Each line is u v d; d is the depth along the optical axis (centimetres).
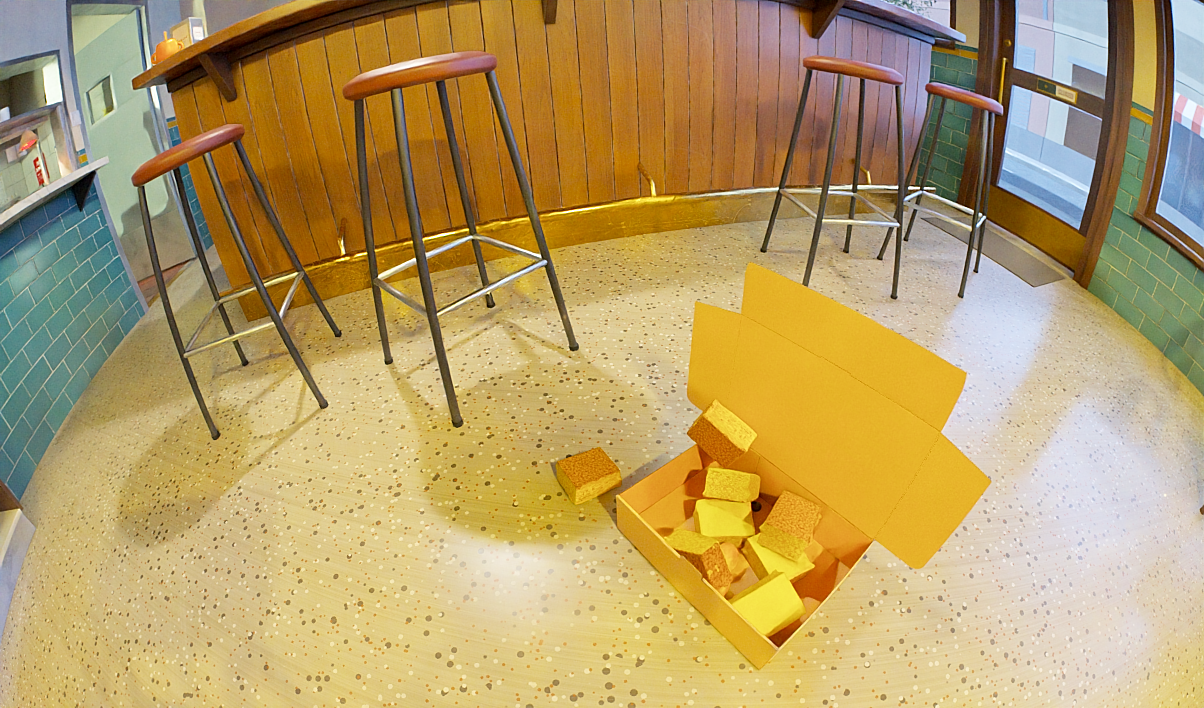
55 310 110.1
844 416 58.8
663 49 138.4
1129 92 73.6
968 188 208.9
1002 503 69.6
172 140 206.6
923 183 154.2
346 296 161.8
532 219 99.8
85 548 67.0
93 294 139.5
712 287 145.6
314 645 60.5
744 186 180.1
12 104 112.7
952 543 66.0
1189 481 49.4
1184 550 37.0
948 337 116.9
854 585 64.4
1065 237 155.1
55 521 71.2
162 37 164.9
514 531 79.9
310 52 107.3
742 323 69.3
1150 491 55.4
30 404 89.9
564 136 150.8
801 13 136.0
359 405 110.2
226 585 67.6
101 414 113.8
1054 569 54.0
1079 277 145.9
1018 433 83.2
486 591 70.4
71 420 111.7
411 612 67.0
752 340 68.9
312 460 95.3
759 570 67.4
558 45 130.2
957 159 209.6
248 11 204.0
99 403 119.8
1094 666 34.5
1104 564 49.0
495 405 107.3
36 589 50.8
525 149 150.2
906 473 52.1
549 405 106.2
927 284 144.0
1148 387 83.9
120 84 154.3
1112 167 103.8
